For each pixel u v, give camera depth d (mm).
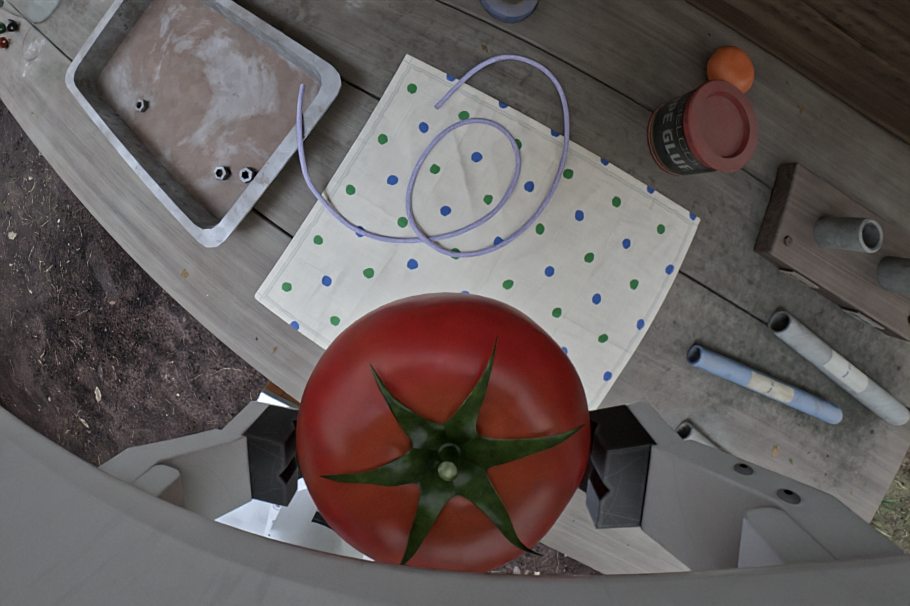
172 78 468
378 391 51
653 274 245
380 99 390
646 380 218
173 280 402
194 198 411
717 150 203
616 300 253
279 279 364
